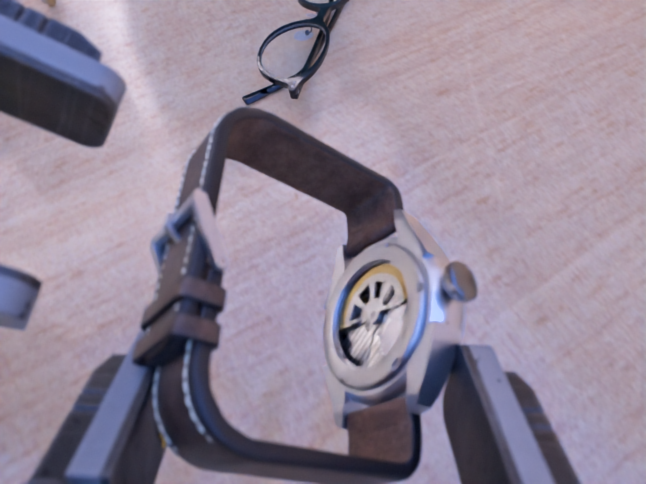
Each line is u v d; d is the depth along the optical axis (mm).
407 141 291
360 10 349
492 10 355
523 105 309
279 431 210
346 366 119
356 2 353
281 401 216
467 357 99
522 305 243
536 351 231
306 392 219
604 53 337
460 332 107
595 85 321
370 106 304
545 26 348
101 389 91
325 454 85
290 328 233
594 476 205
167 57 319
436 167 283
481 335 234
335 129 294
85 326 230
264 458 78
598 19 355
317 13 329
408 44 333
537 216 269
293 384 220
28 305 74
